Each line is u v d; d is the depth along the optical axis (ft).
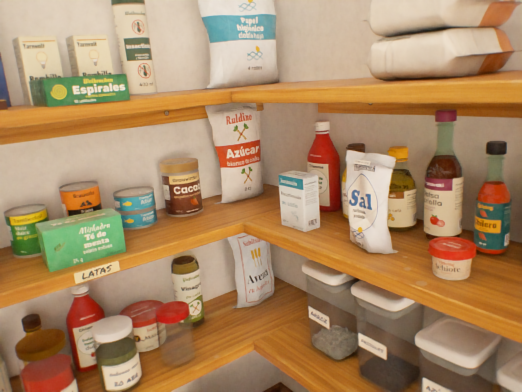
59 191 3.000
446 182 2.452
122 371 2.927
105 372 2.918
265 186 4.138
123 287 3.631
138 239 3.015
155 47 3.463
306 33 3.449
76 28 3.127
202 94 2.845
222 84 3.339
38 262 2.760
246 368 4.527
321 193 3.244
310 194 2.871
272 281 4.029
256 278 3.859
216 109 3.560
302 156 3.777
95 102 2.474
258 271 3.861
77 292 3.117
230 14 3.232
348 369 3.035
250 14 3.300
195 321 3.646
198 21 3.630
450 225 2.511
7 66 2.928
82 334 3.157
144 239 3.006
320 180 3.222
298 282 4.203
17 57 2.809
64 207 3.000
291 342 3.376
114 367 2.904
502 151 2.240
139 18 3.064
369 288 2.764
